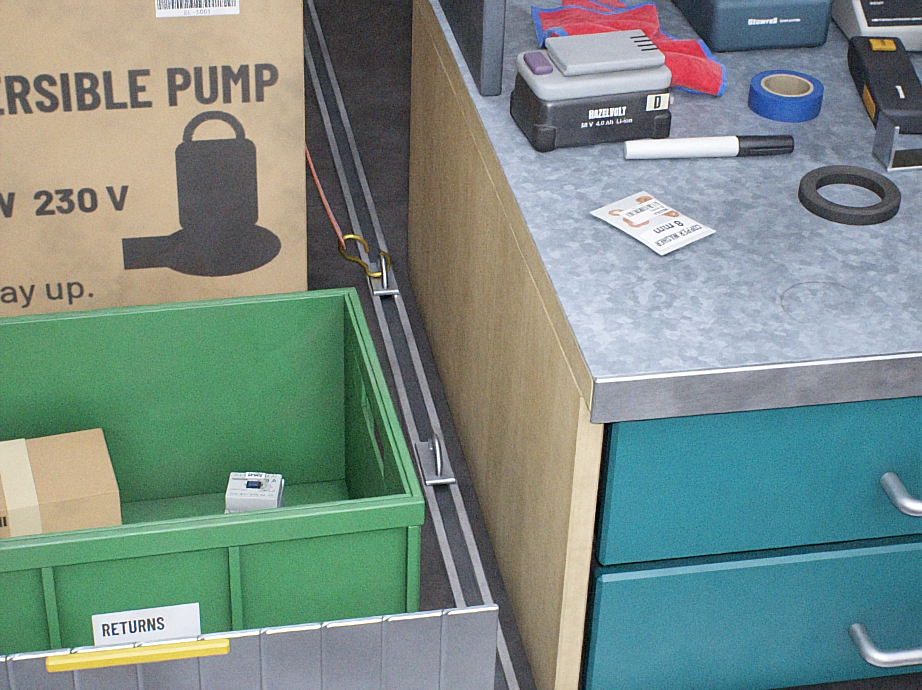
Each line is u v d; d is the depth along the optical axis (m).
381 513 1.250
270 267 1.662
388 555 1.282
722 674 1.351
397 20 2.447
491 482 1.509
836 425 1.232
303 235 1.649
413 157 1.792
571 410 1.201
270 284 1.672
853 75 1.509
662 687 1.346
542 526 1.320
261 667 1.213
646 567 1.282
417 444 1.629
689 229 1.283
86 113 1.540
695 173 1.367
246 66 1.544
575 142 1.390
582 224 1.296
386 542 1.275
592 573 1.355
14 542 1.201
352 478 1.538
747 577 1.298
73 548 1.208
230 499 1.475
